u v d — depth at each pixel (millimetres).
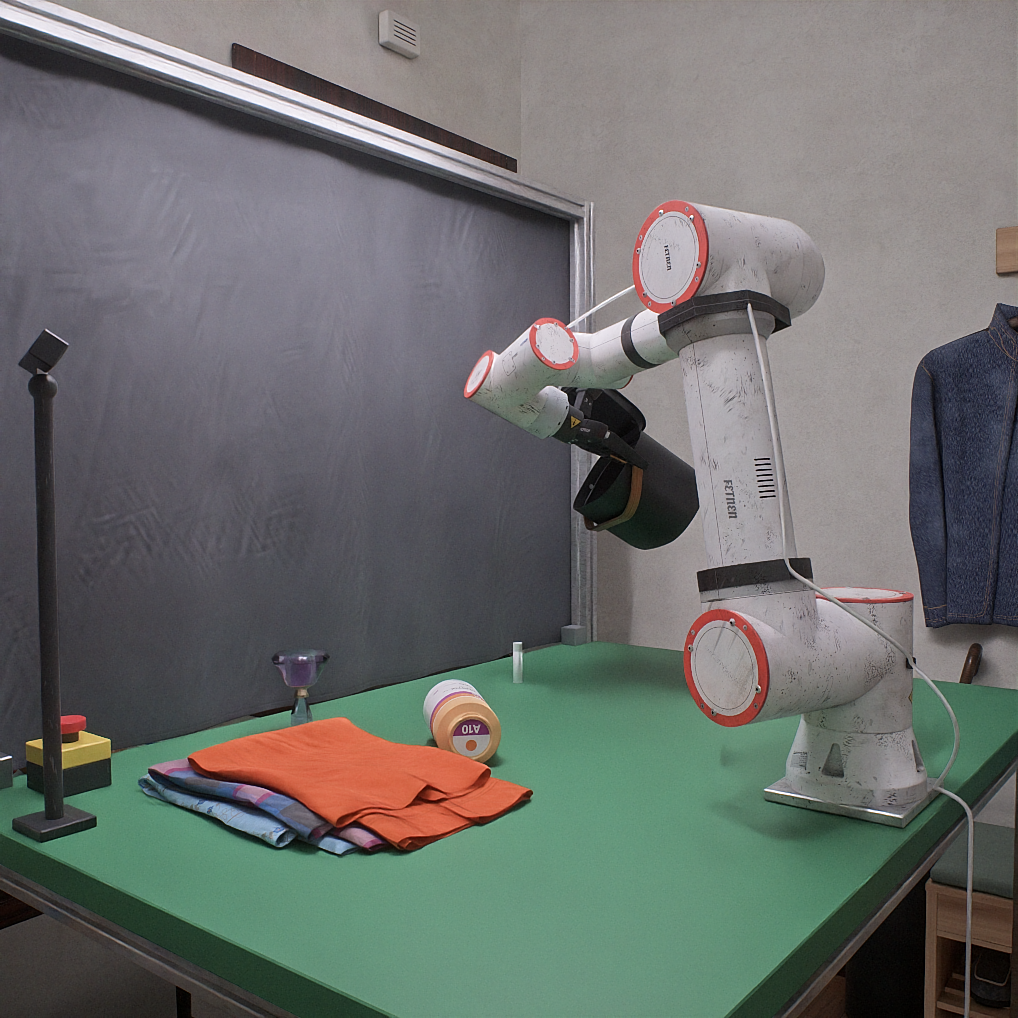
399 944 763
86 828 1010
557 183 2896
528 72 2942
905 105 2320
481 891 860
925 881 2173
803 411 2492
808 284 1080
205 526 1411
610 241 2800
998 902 1908
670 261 1040
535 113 2933
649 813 1052
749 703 961
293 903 837
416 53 2536
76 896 914
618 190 2779
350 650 1624
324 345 1570
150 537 1334
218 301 1429
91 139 1263
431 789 1049
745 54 2546
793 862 917
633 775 1184
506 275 1951
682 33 2647
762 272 1035
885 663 1034
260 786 1061
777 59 2497
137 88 1311
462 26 2736
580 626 2085
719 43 2587
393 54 2517
